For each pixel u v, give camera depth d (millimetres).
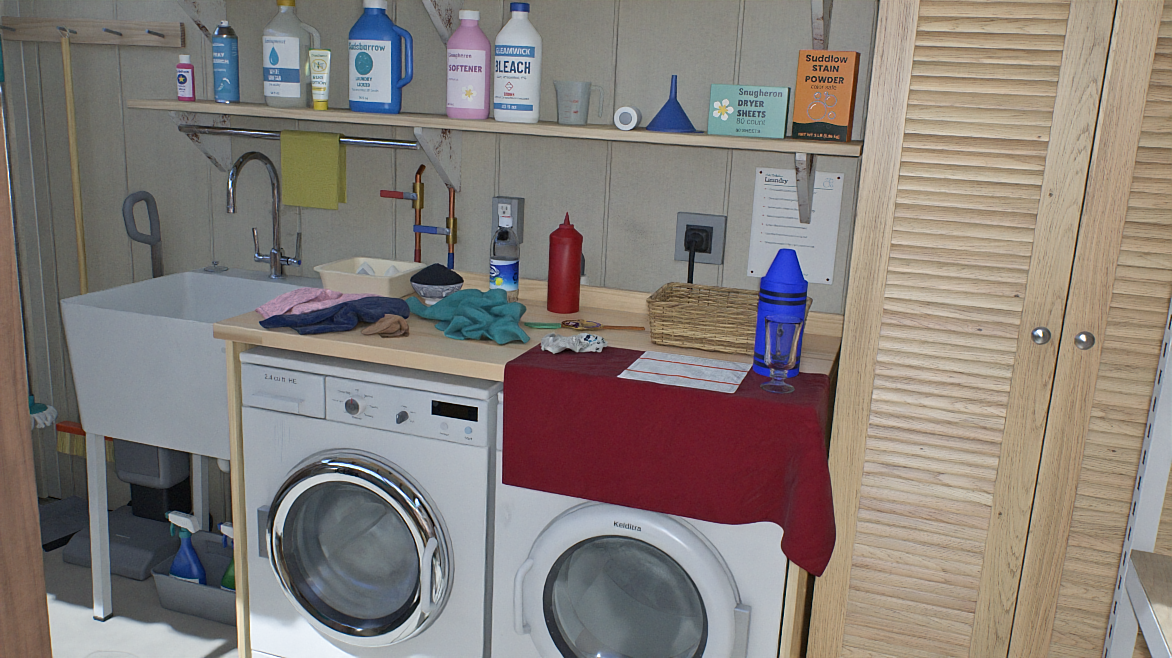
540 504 2025
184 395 2381
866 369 1967
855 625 2101
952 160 1837
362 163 2739
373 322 2179
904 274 1916
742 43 2341
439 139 2507
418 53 2615
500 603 2108
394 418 2091
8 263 1140
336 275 2410
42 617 1249
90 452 2553
